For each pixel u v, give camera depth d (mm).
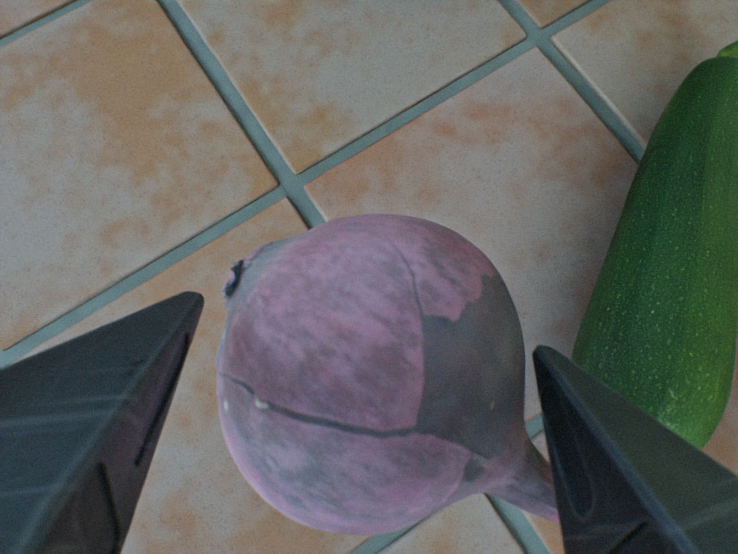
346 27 245
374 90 237
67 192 222
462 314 86
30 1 248
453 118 233
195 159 227
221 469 194
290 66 239
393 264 88
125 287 214
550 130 232
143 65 239
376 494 83
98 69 238
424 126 232
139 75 238
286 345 84
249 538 188
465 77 242
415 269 88
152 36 243
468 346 84
